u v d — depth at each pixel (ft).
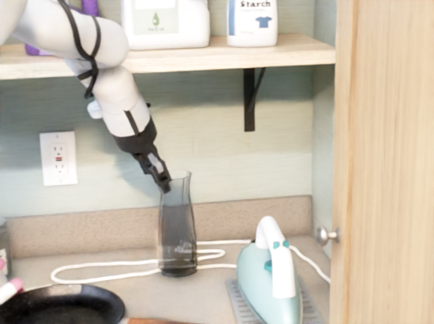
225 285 4.962
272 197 5.689
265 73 5.446
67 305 4.669
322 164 5.432
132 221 5.508
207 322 4.492
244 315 4.511
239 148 5.562
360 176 3.355
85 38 3.655
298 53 4.562
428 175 2.679
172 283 5.005
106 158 5.413
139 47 4.674
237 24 4.696
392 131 2.970
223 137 5.519
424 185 2.716
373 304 3.300
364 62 3.217
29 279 5.105
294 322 4.199
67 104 5.265
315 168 5.608
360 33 3.241
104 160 5.414
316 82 5.445
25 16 3.345
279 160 5.640
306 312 4.546
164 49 4.727
